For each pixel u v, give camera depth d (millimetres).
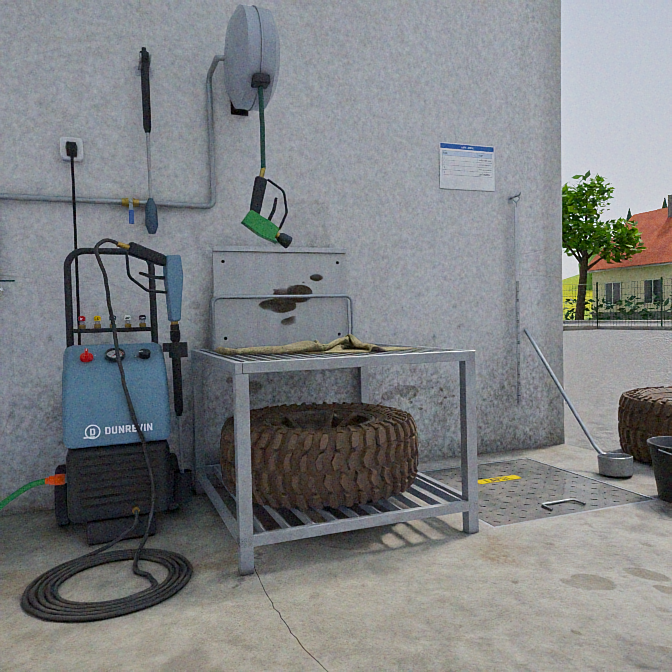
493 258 2863
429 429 2757
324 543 1781
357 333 2615
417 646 1222
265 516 2037
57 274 2180
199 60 2345
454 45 2756
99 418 1801
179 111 2322
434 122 2729
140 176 2275
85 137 2204
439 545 1744
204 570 1615
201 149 2355
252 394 2451
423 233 2722
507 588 1467
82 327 2087
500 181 2866
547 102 2953
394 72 2650
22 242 2138
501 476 2467
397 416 1975
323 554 1699
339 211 2571
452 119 2762
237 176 2408
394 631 1281
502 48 2851
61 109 2174
